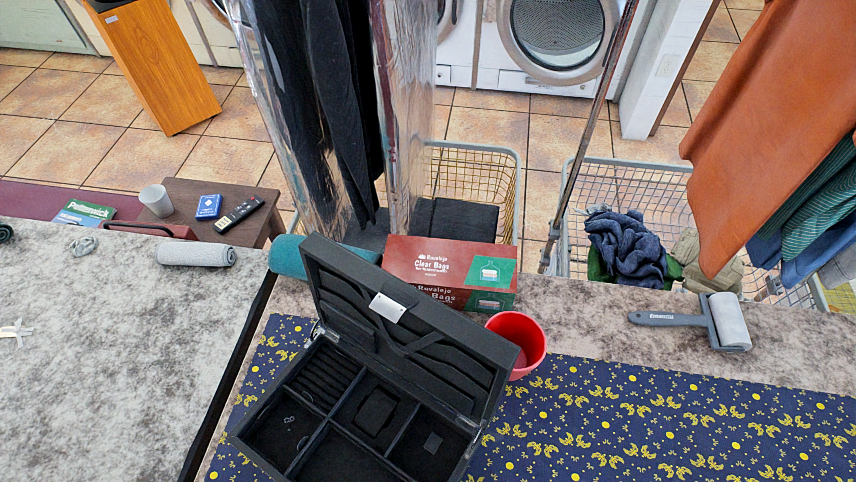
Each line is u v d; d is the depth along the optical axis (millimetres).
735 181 992
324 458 726
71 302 933
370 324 697
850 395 807
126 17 2064
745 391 813
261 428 759
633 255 1278
